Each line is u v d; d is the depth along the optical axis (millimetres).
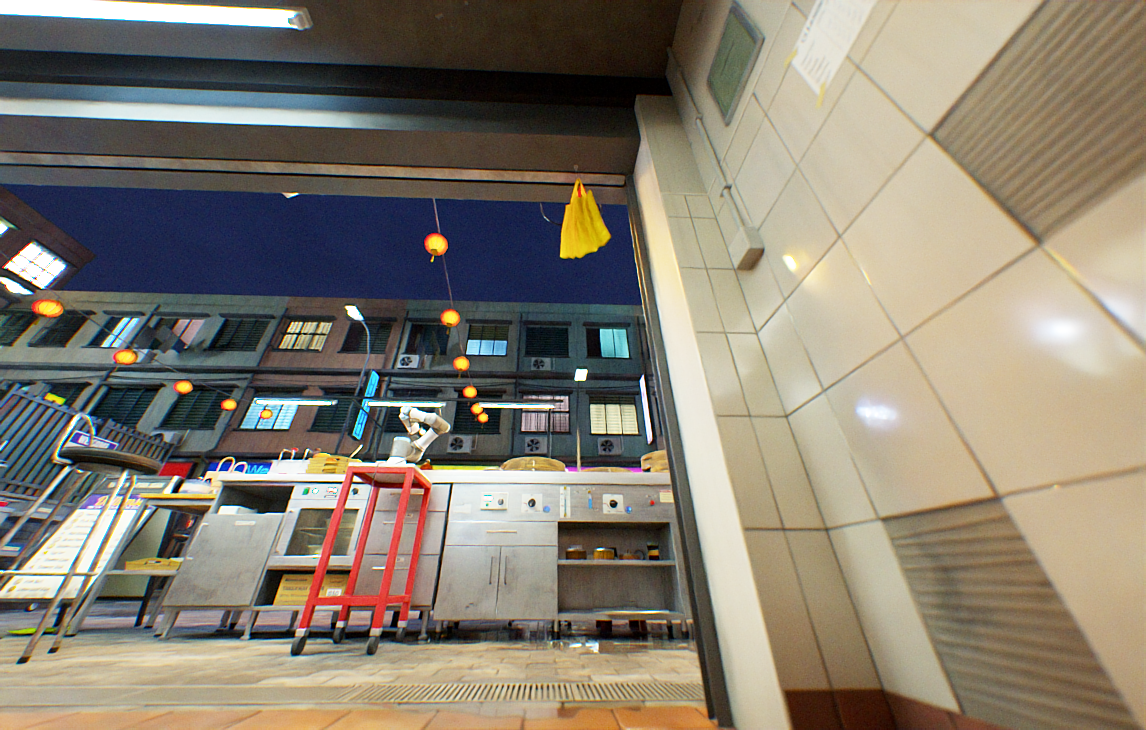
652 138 1599
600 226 1542
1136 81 379
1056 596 429
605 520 2303
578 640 1977
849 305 727
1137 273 372
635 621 2581
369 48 1864
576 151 1754
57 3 1457
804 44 872
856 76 723
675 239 1249
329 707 901
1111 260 390
